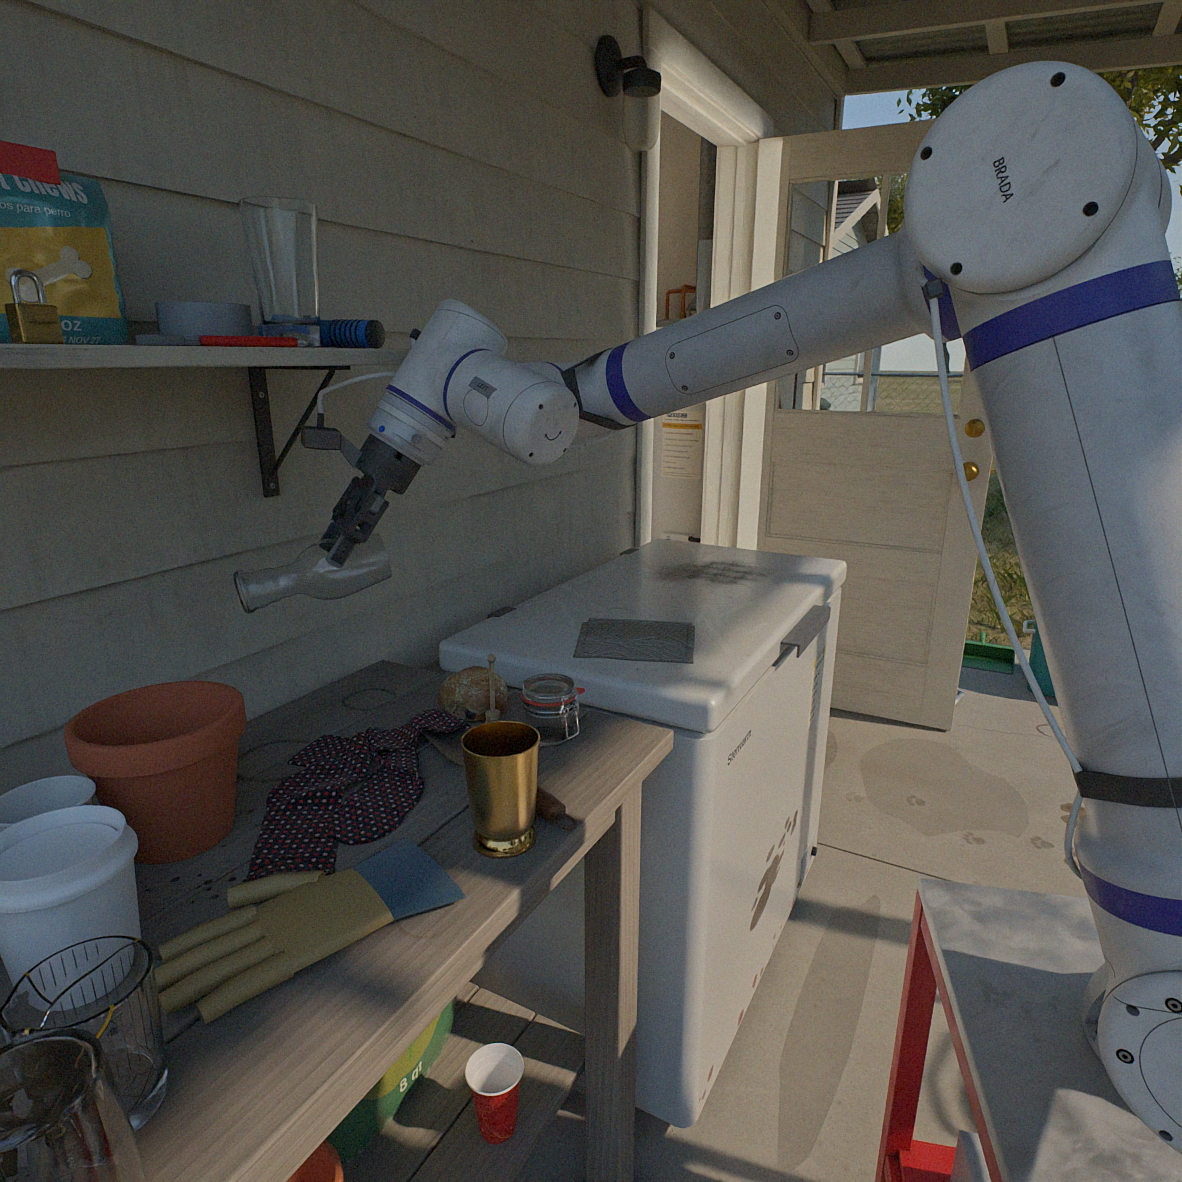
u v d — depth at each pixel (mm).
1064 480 515
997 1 2500
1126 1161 659
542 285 1632
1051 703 3055
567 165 1644
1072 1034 782
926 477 2632
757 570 1740
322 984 629
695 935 1207
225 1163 490
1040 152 472
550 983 1385
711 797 1145
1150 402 488
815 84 3106
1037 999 825
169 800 749
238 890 710
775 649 1336
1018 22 2818
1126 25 2795
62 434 854
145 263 909
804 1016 1602
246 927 659
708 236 3377
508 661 1241
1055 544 532
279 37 1019
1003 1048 766
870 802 2373
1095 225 466
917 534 2692
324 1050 570
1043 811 2328
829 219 3516
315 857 780
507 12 1413
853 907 1920
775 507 2893
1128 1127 688
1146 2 2348
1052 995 830
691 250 3736
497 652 1258
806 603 1520
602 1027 1135
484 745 819
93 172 843
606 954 1093
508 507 1637
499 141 1437
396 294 1265
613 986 1103
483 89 1386
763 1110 1402
